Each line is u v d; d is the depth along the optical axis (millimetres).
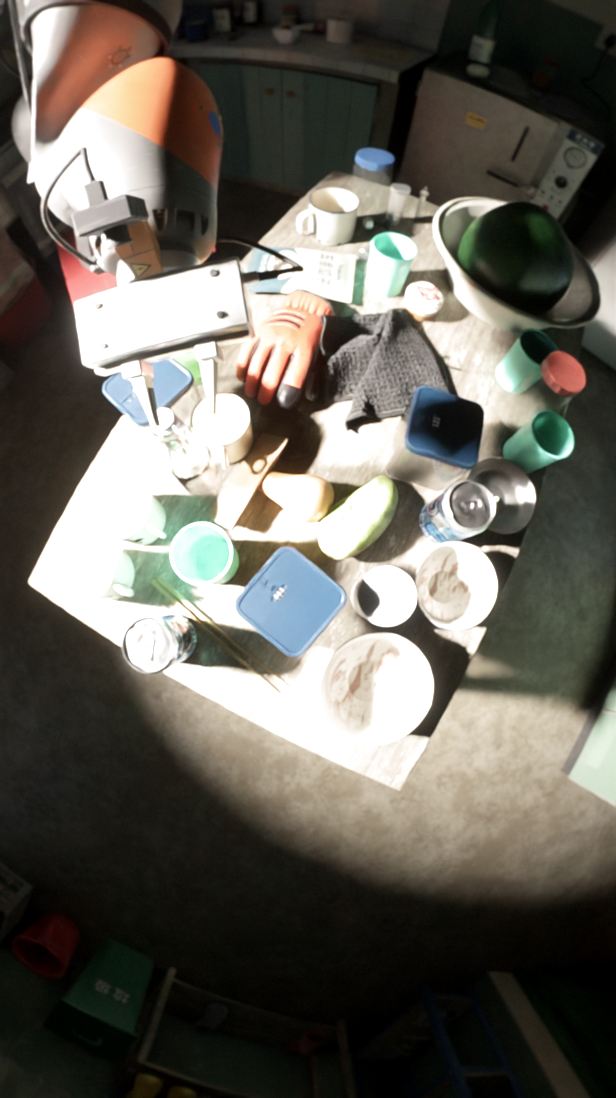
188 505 574
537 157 787
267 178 1448
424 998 973
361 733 493
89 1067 578
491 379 603
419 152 1000
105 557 558
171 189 202
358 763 527
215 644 549
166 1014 977
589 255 1095
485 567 517
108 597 514
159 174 194
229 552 562
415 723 478
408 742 531
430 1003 930
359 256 629
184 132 185
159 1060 722
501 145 816
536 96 642
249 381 568
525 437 509
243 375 576
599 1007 737
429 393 477
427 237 647
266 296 622
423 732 532
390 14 655
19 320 1301
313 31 769
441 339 612
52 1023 656
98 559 557
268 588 446
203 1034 918
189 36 742
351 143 1109
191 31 718
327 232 605
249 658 546
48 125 180
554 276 465
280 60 783
